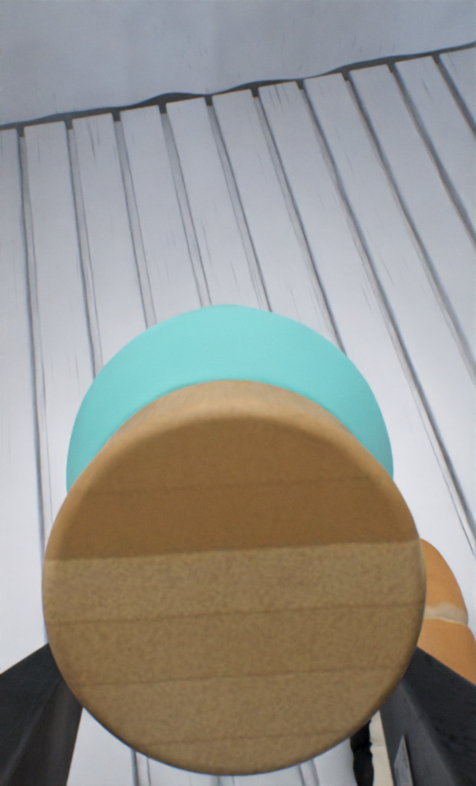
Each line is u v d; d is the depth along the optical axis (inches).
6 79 28.35
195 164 28.34
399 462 21.44
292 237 26.17
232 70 29.88
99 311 24.85
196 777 17.53
